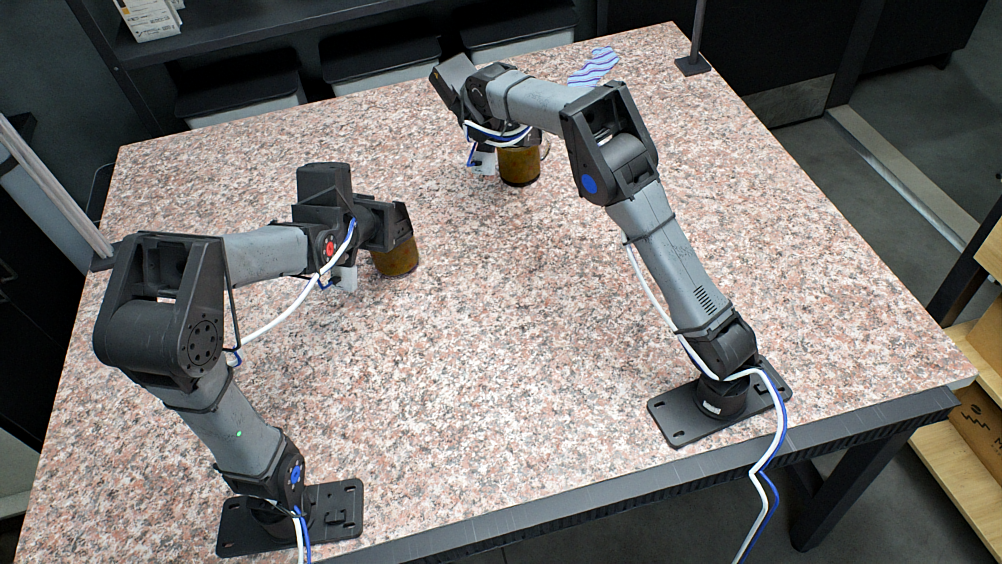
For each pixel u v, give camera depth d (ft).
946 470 4.463
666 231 2.511
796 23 6.821
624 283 3.386
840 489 3.923
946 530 4.776
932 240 6.551
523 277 3.486
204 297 1.839
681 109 4.293
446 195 3.984
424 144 4.342
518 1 6.072
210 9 5.146
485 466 2.808
